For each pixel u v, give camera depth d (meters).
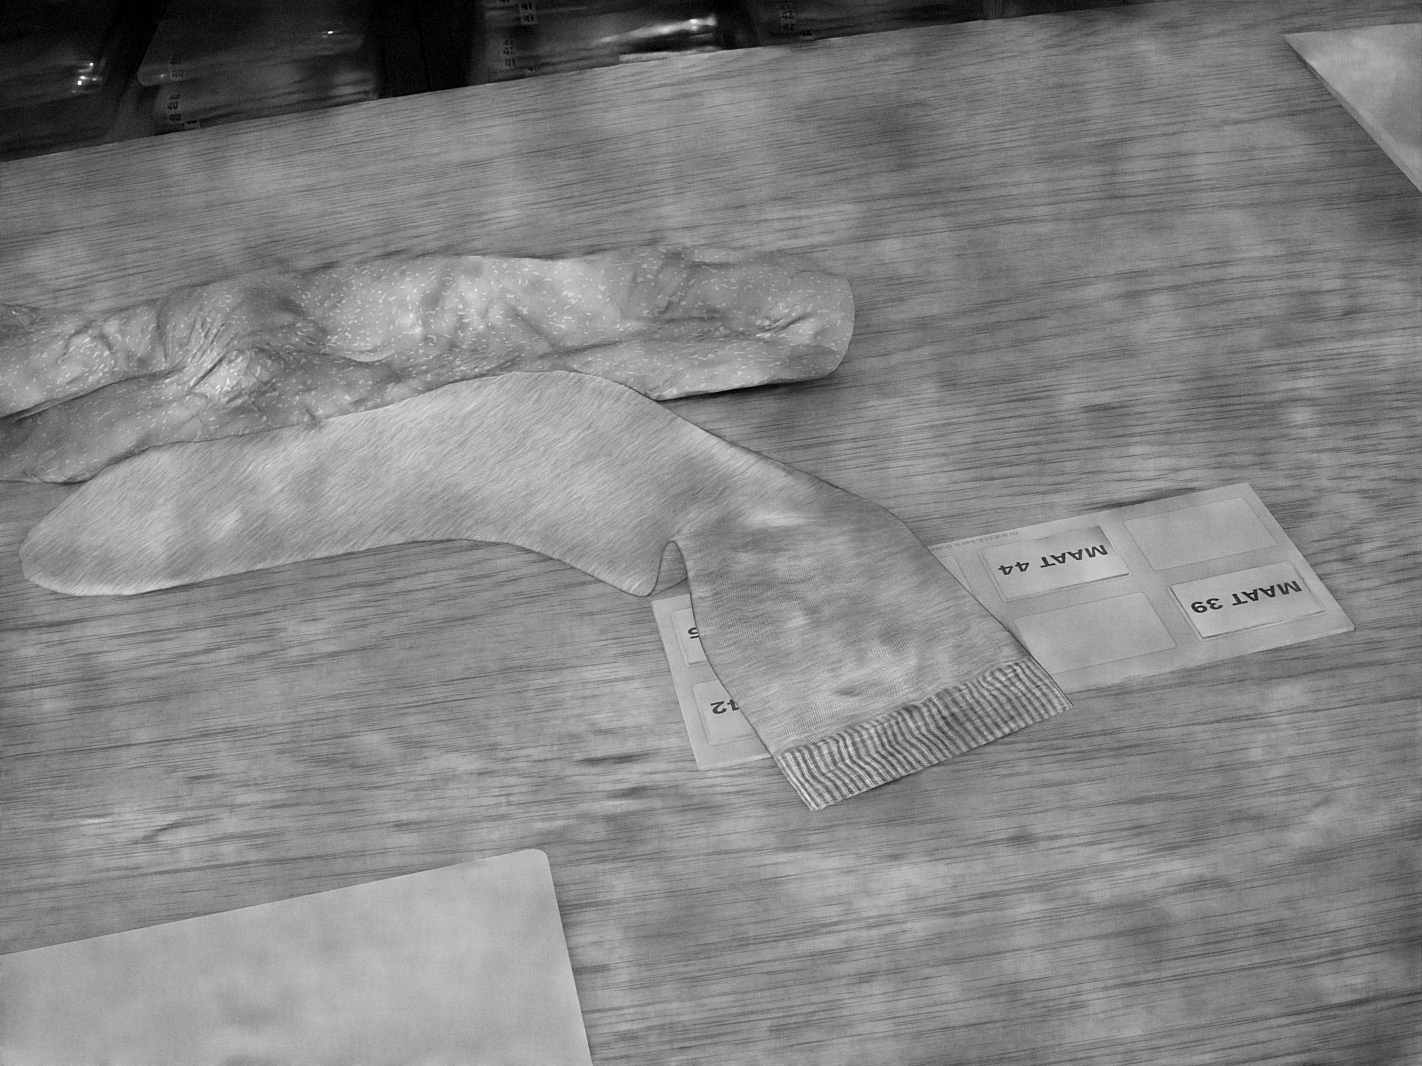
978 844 0.451
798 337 0.630
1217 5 0.861
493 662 0.526
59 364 0.632
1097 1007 0.407
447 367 0.648
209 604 0.562
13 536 0.604
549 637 0.532
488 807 0.479
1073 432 0.586
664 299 0.629
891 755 0.475
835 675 0.499
